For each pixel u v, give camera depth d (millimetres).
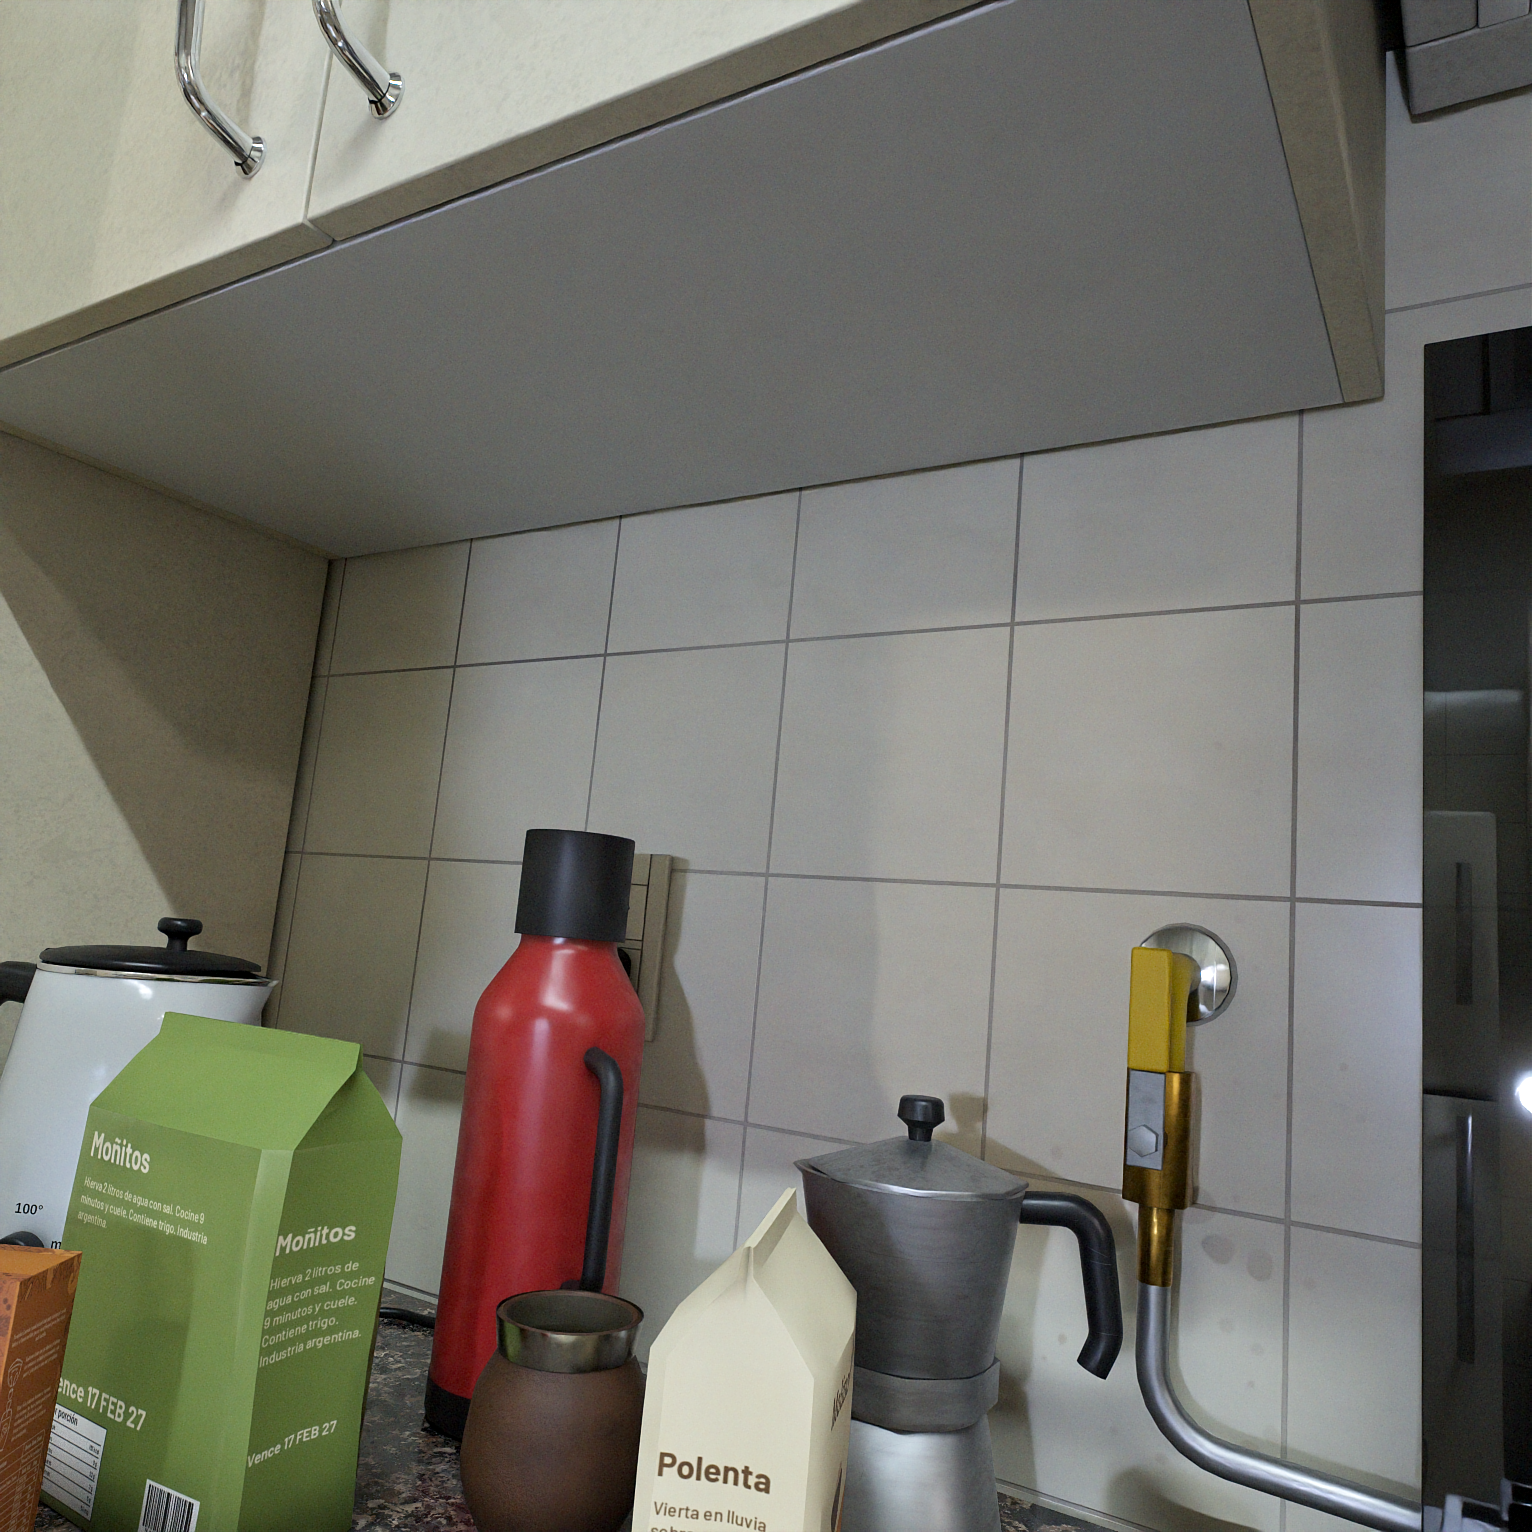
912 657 700
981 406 626
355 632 978
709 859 751
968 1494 479
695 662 785
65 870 814
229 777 920
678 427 684
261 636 945
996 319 541
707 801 760
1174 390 591
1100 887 617
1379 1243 524
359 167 499
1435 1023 528
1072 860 628
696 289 538
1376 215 545
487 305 568
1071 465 669
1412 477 574
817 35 385
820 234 489
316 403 694
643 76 416
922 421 649
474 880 856
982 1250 488
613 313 565
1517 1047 511
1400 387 584
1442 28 541
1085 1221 511
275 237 528
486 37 468
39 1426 394
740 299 544
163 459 804
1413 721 554
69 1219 507
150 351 647
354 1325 485
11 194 680
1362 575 578
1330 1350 527
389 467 783
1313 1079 549
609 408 667
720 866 745
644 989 752
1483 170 582
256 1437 442
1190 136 414
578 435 707
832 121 423
